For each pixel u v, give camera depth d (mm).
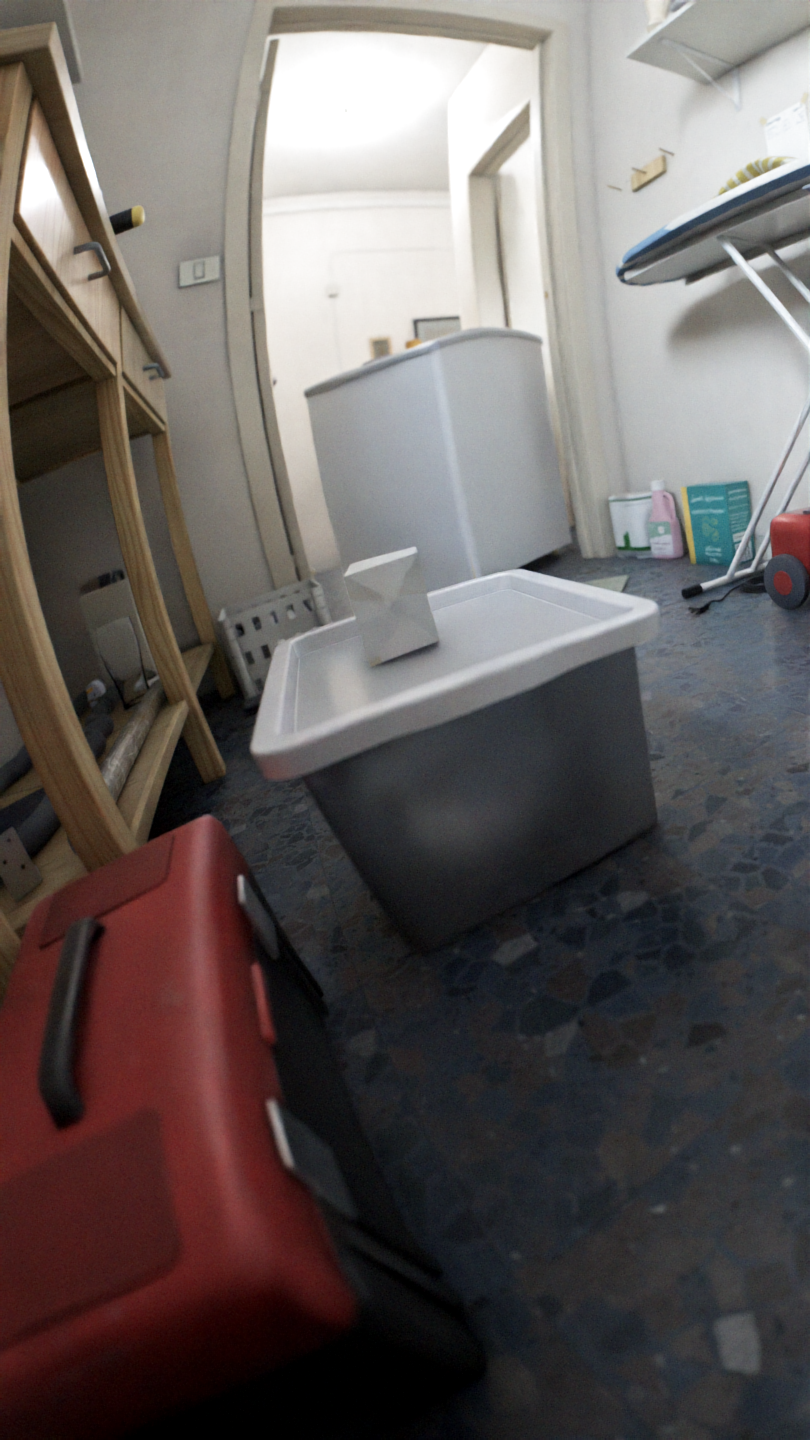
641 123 1444
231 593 1159
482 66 1863
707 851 538
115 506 503
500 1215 225
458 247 2501
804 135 1156
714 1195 248
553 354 1877
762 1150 274
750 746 721
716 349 1608
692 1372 155
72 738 229
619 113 1481
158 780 422
